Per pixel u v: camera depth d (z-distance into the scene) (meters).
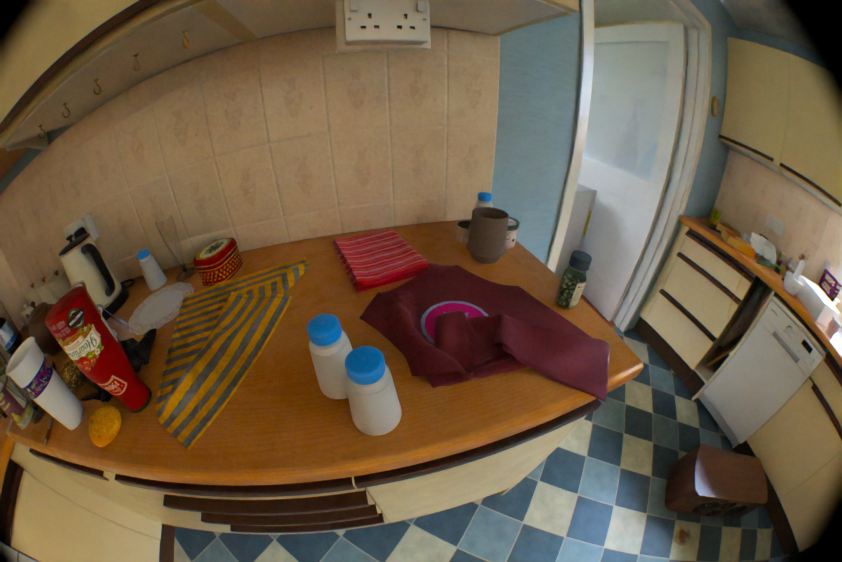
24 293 0.410
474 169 0.710
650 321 1.412
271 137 0.541
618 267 1.549
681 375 1.188
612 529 0.677
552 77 0.576
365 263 0.583
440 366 0.347
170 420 0.280
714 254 0.876
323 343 0.284
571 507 0.808
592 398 0.331
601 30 0.985
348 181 0.657
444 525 0.828
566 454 1.008
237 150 0.533
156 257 0.610
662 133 0.944
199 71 0.385
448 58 0.513
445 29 0.464
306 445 0.280
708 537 0.422
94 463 0.191
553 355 0.362
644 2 0.704
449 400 0.330
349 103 0.541
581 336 0.401
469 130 0.640
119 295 0.498
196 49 0.317
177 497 0.335
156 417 0.280
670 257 1.199
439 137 0.638
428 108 0.586
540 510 0.827
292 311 0.477
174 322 0.452
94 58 0.128
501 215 0.570
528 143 0.697
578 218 1.504
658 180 1.078
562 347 0.373
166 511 0.429
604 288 1.696
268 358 0.387
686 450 0.838
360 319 0.457
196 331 0.431
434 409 0.321
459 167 0.699
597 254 1.734
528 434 0.346
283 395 0.335
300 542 0.751
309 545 0.746
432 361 0.355
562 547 0.679
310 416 0.312
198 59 0.366
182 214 0.573
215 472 0.237
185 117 0.438
